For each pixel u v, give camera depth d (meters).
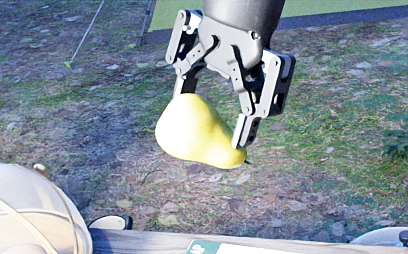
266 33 0.594
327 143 2.678
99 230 0.998
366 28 3.875
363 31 3.836
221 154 0.634
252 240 0.923
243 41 0.603
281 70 0.581
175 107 0.627
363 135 2.569
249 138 0.629
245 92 0.608
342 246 0.884
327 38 3.813
